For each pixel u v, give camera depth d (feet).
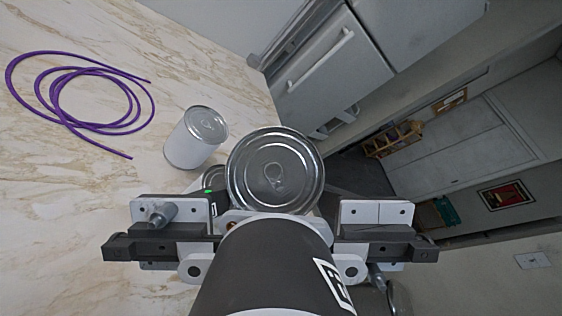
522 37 3.659
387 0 2.303
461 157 11.465
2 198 0.741
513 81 10.274
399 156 13.786
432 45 3.204
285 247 0.218
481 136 10.962
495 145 10.554
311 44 2.627
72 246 0.811
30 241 0.742
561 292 3.116
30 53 0.990
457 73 4.279
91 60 1.189
